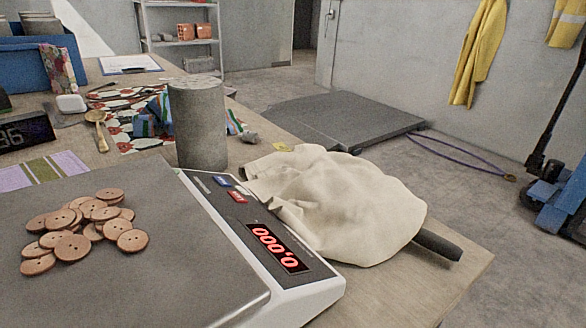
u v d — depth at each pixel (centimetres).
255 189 56.2
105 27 353.5
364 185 52.4
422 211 47.9
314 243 44.2
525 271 160.2
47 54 91.0
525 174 251.3
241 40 465.7
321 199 49.7
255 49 487.0
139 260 28.1
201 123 55.0
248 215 41.9
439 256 46.4
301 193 52.0
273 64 519.5
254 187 56.5
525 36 240.1
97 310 23.6
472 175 244.6
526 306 141.6
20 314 22.9
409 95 333.6
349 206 46.1
